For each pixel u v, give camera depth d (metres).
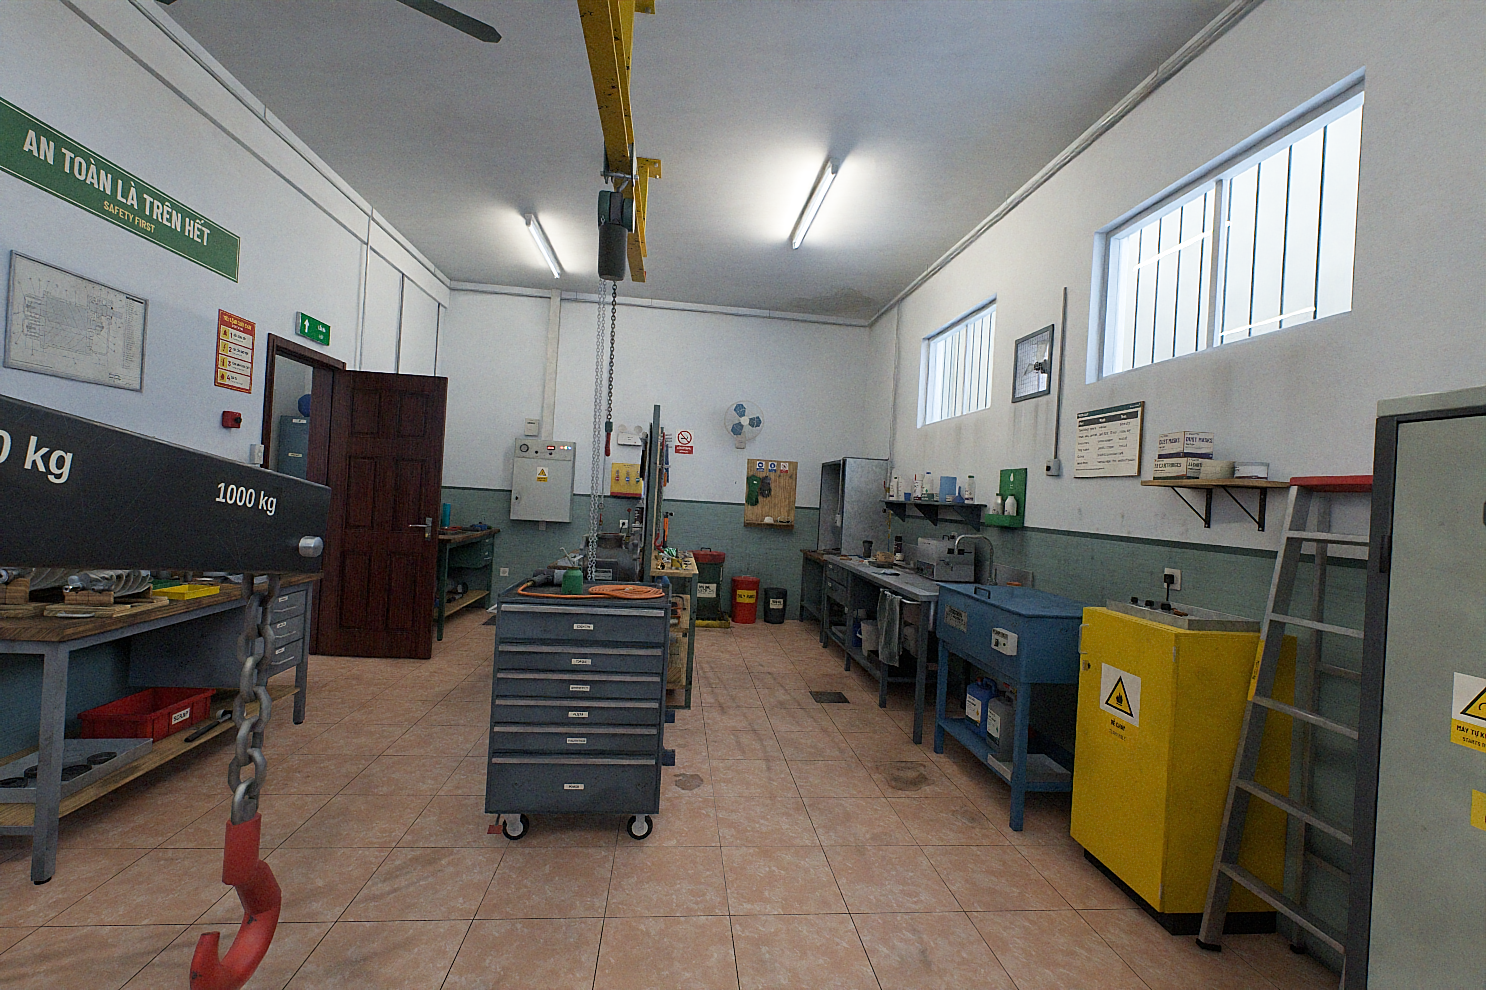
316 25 2.957
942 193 4.190
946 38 2.804
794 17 2.734
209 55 3.202
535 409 6.761
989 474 4.243
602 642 2.371
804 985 1.766
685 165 4.026
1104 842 2.322
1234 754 2.083
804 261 5.531
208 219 3.307
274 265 3.865
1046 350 3.650
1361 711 1.020
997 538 4.090
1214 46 2.598
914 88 3.153
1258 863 2.094
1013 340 4.038
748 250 5.358
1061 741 3.317
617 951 1.854
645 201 4.041
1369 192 1.971
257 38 3.071
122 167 2.795
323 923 1.897
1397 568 0.981
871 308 6.753
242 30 3.021
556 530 6.791
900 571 4.754
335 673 4.253
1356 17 2.041
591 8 1.829
